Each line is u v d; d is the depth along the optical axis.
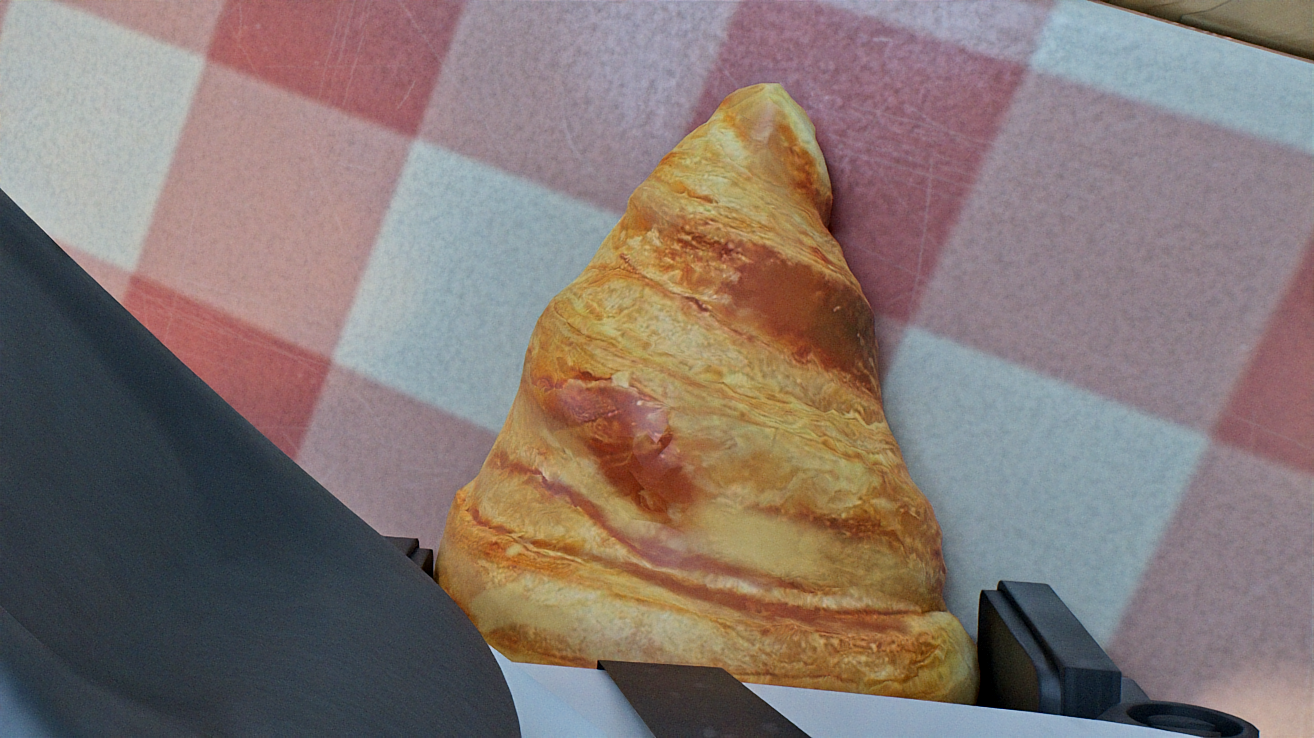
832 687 0.205
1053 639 0.195
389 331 0.261
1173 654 0.222
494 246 0.253
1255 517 0.218
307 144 0.264
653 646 0.207
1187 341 0.219
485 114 0.253
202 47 0.270
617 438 0.215
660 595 0.210
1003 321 0.227
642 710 0.138
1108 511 0.224
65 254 0.052
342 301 0.263
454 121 0.254
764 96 0.223
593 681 0.160
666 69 0.242
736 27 0.238
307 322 0.266
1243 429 0.218
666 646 0.207
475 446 0.256
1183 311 0.219
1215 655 0.220
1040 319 0.226
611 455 0.216
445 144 0.255
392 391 0.261
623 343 0.219
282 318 0.267
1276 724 0.219
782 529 0.209
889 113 0.231
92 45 0.277
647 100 0.243
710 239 0.218
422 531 0.260
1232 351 0.218
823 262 0.217
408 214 0.258
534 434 0.229
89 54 0.278
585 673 0.165
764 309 0.215
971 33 0.227
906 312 0.232
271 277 0.268
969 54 0.227
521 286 0.252
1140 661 0.224
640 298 0.221
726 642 0.206
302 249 0.265
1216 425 0.219
